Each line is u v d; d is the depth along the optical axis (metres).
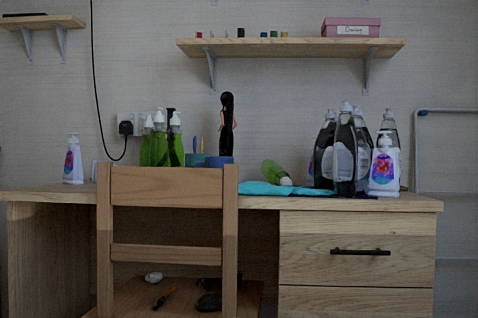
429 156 1.588
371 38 1.402
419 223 1.057
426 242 1.056
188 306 1.195
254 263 1.600
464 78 1.576
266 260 1.596
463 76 1.576
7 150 1.737
